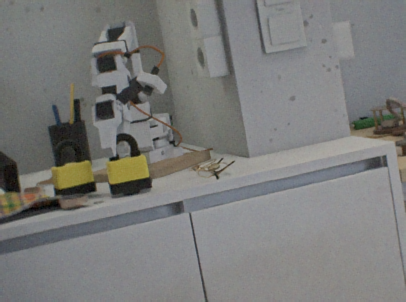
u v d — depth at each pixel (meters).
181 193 1.690
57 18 2.254
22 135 2.247
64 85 2.268
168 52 2.299
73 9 2.263
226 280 1.723
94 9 2.277
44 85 2.255
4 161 2.104
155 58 2.327
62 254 1.636
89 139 2.293
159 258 1.685
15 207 1.703
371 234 1.798
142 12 2.311
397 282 1.820
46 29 2.248
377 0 2.483
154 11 2.319
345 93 2.473
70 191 1.756
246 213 1.726
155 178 1.846
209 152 1.976
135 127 1.905
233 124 1.962
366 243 1.797
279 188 1.791
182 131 2.323
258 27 1.901
